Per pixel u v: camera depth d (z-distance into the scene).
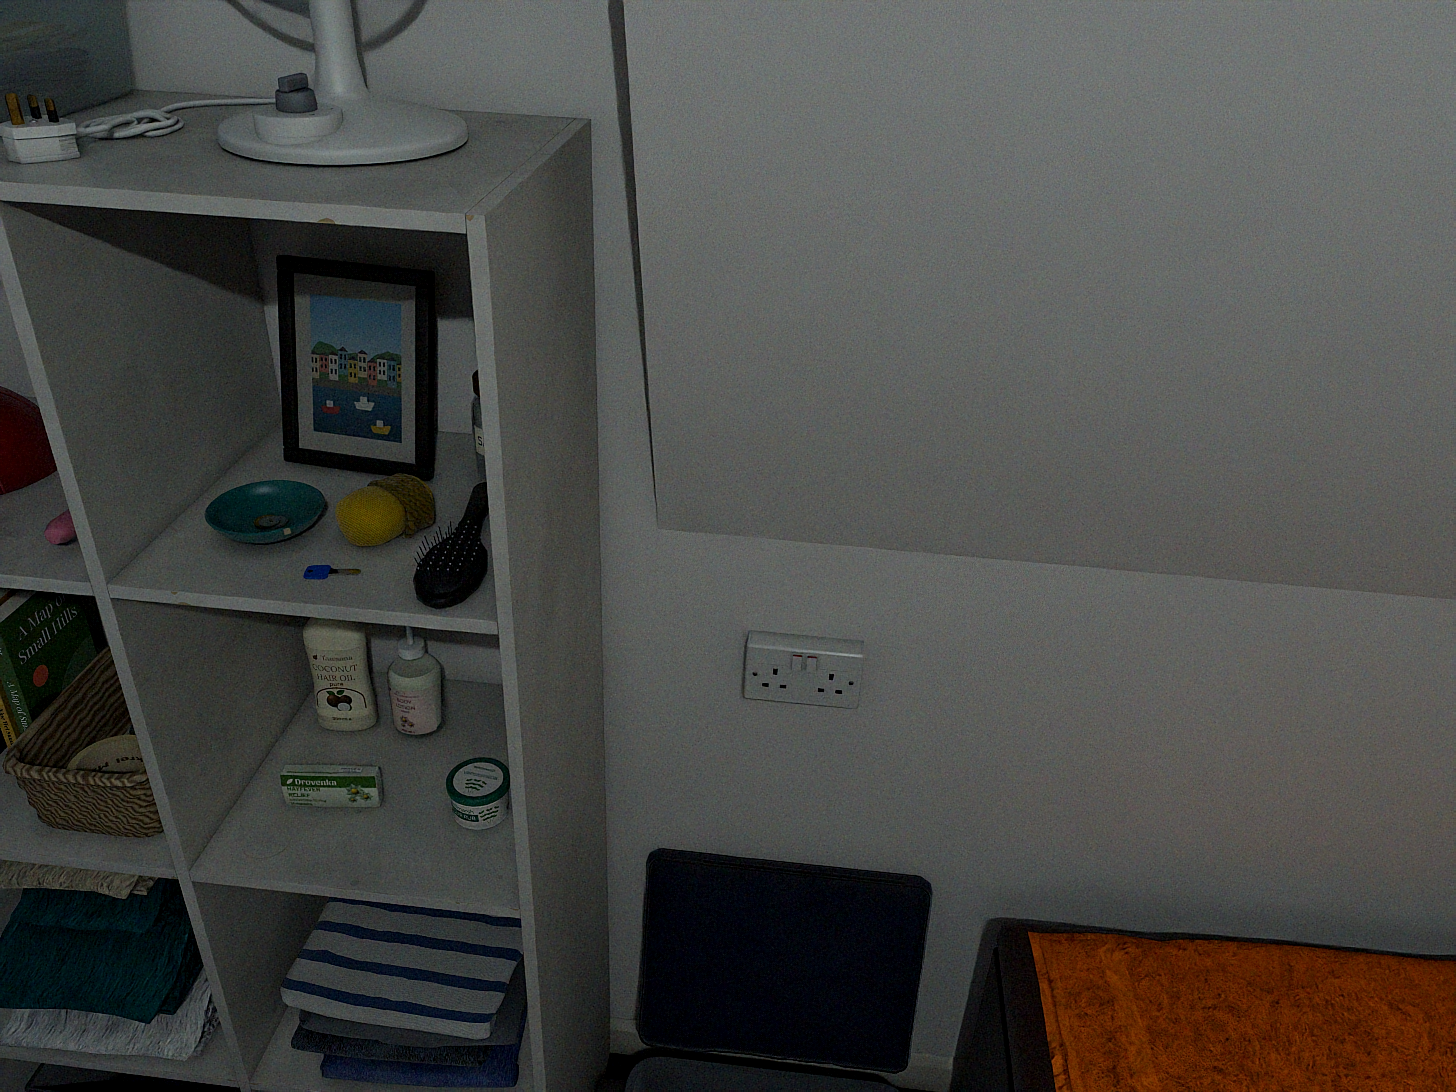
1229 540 1.287
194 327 1.146
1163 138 0.940
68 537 1.068
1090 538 1.310
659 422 1.247
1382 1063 1.344
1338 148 0.929
